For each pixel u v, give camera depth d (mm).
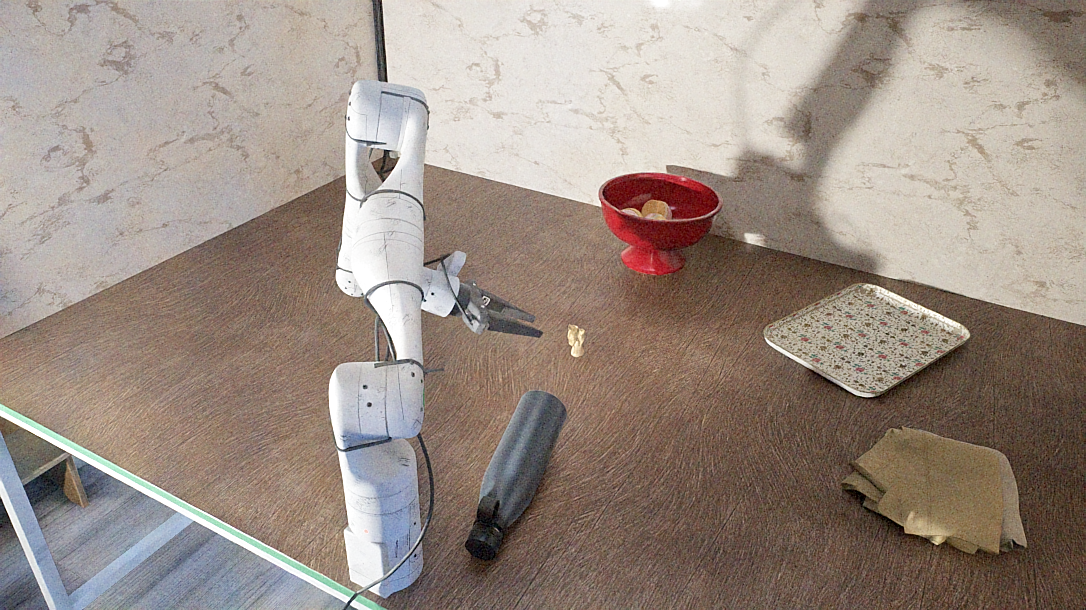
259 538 1139
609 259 1894
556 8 1965
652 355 1558
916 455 1285
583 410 1406
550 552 1132
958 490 1198
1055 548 1165
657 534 1166
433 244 1935
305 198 2144
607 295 1750
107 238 1687
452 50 2165
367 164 1185
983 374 1534
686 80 1885
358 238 1016
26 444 2250
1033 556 1150
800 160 1838
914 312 1713
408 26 2200
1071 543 1174
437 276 1394
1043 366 1563
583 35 1962
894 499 1203
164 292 1709
